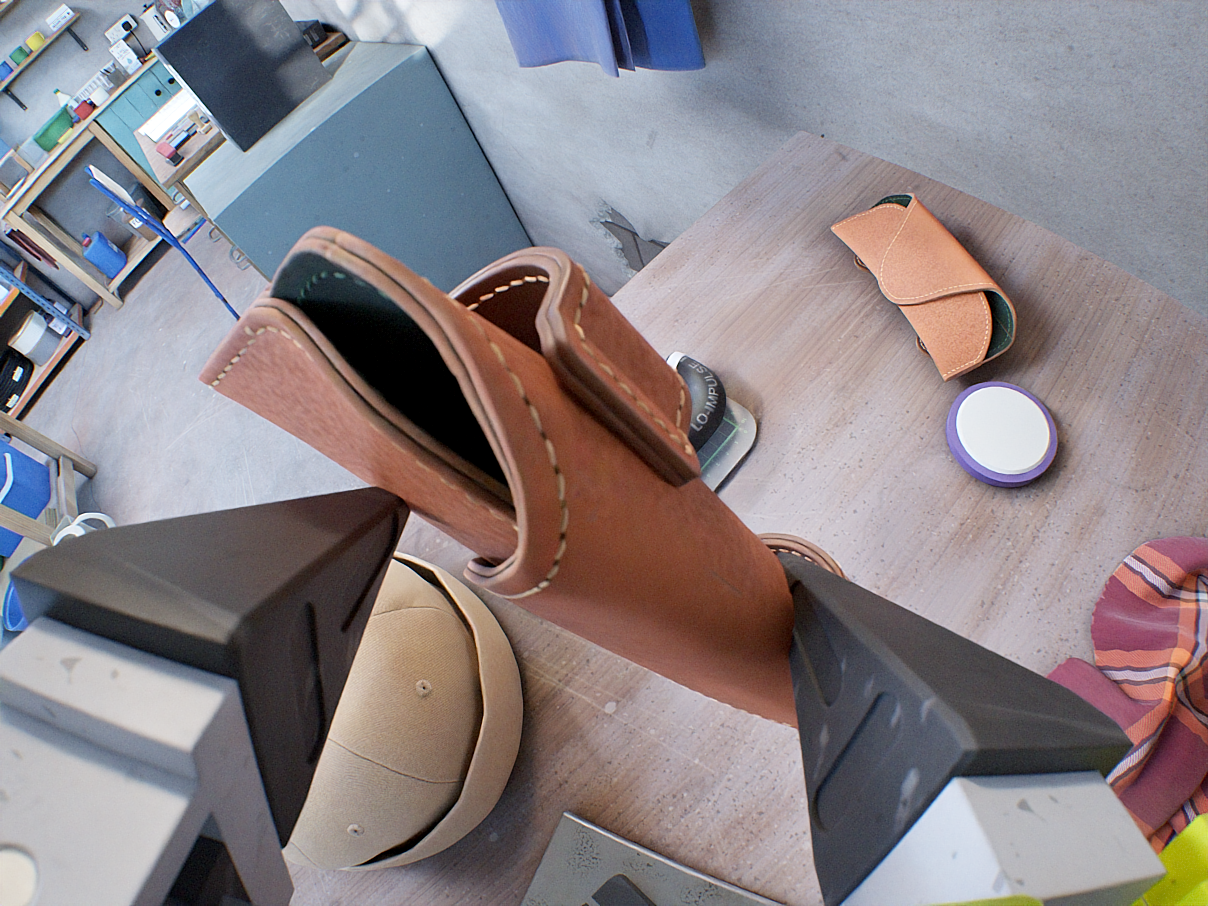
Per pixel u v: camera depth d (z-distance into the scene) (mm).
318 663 64
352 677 270
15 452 1754
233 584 50
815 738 76
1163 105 297
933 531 327
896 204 408
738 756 309
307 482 1617
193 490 1795
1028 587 294
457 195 1401
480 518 75
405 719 268
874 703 65
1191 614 233
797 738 303
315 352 65
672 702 334
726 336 435
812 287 431
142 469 1973
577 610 72
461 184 1389
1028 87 382
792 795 290
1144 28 268
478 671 327
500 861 319
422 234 1404
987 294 347
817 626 85
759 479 378
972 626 297
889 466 354
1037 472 308
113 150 2318
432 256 1463
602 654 360
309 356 68
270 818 52
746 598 81
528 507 55
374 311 67
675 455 69
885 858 54
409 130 1210
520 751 347
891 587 322
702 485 85
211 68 1002
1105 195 396
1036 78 370
